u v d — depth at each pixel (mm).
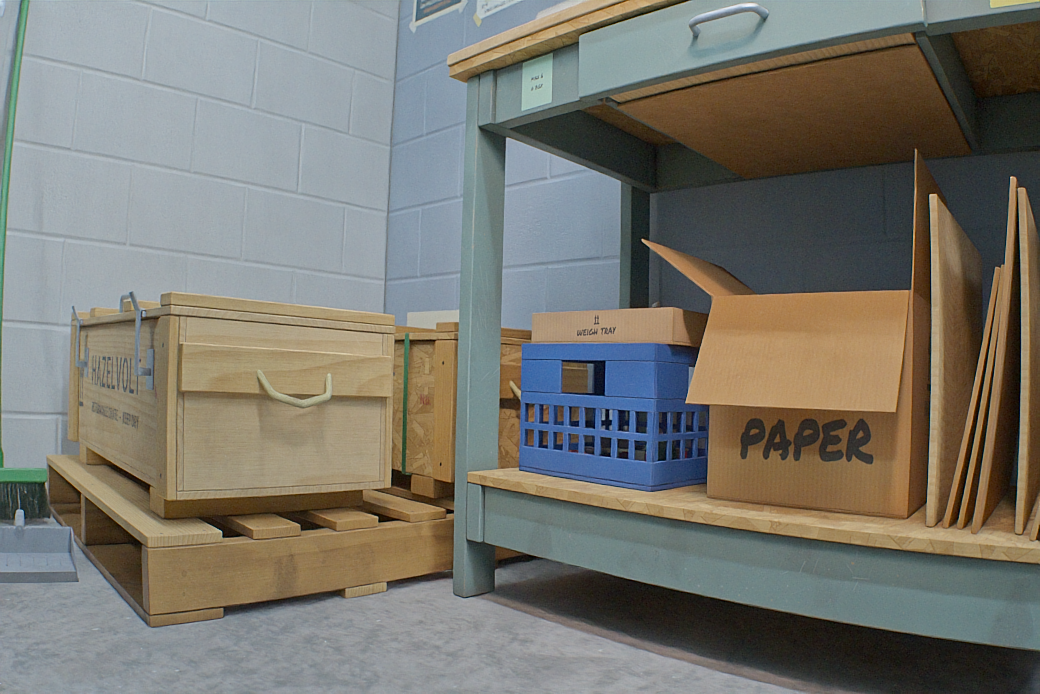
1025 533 809
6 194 1606
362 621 1235
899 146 1317
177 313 1152
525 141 1519
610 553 1189
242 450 1243
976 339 1190
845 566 915
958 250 1033
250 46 2300
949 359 957
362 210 2660
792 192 1656
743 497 1133
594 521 1215
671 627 1274
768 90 1136
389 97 2743
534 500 1309
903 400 968
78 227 1883
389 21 2736
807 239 1628
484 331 1455
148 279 2056
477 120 1442
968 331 1109
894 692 930
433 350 1688
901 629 853
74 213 1873
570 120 1593
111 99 1946
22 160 1745
